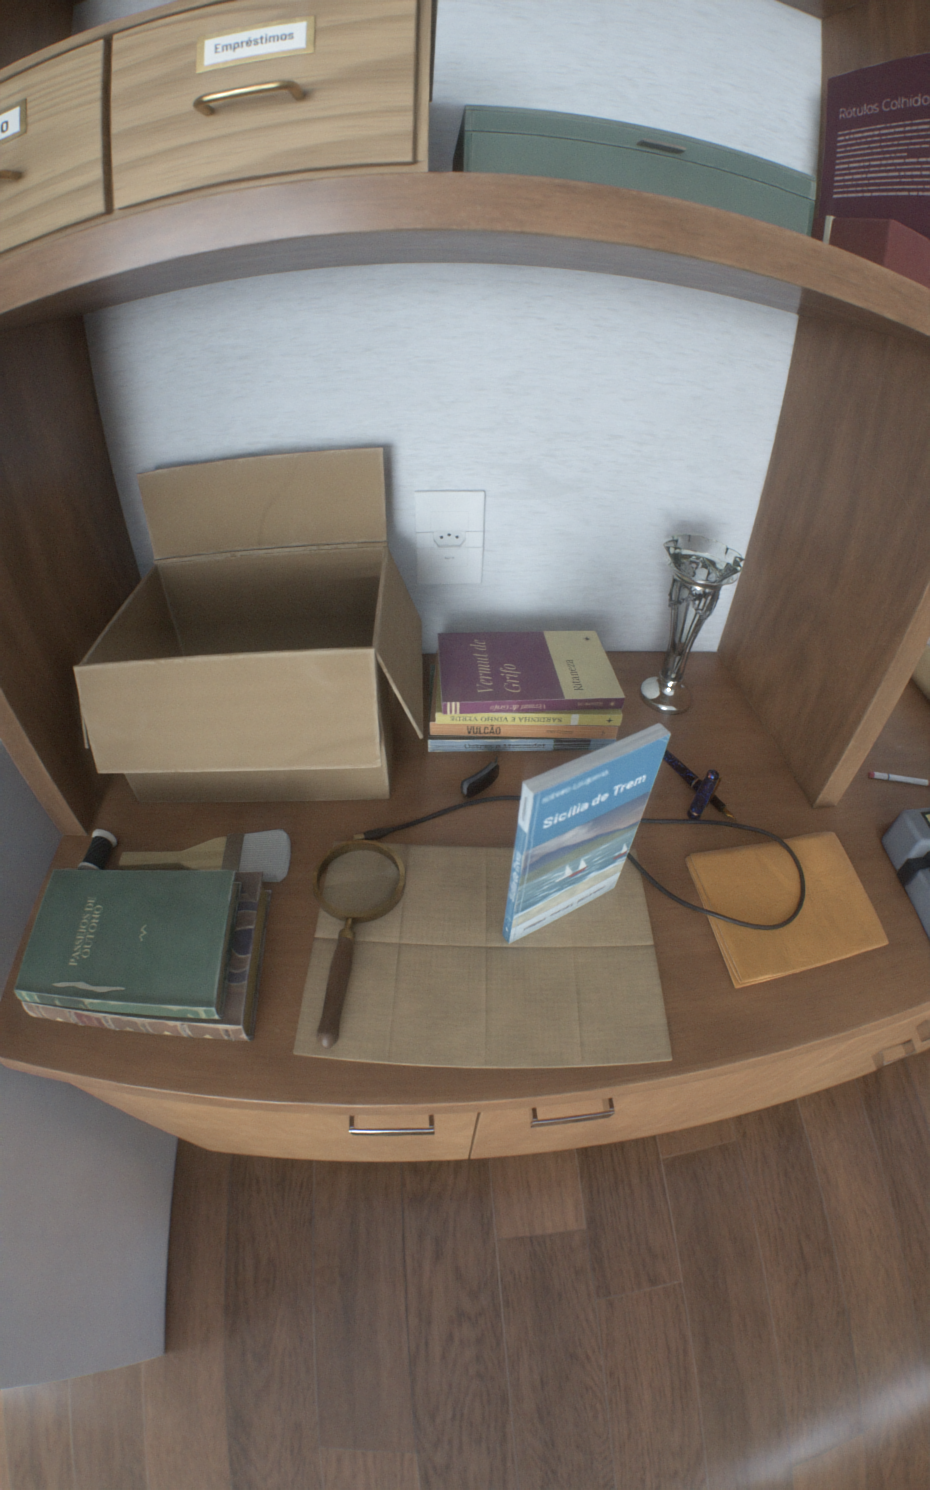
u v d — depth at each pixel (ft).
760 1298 2.070
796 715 2.012
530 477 2.063
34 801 2.035
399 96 0.594
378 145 0.662
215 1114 1.647
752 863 1.697
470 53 0.966
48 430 1.391
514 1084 1.252
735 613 2.447
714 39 0.848
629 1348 1.955
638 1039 1.318
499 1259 2.437
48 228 0.639
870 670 1.566
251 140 0.620
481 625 2.508
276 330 1.608
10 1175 1.338
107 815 1.826
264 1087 1.212
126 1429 1.229
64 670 1.637
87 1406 1.269
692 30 0.835
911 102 0.568
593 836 1.363
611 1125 2.122
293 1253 2.391
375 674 1.556
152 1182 2.365
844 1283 2.005
